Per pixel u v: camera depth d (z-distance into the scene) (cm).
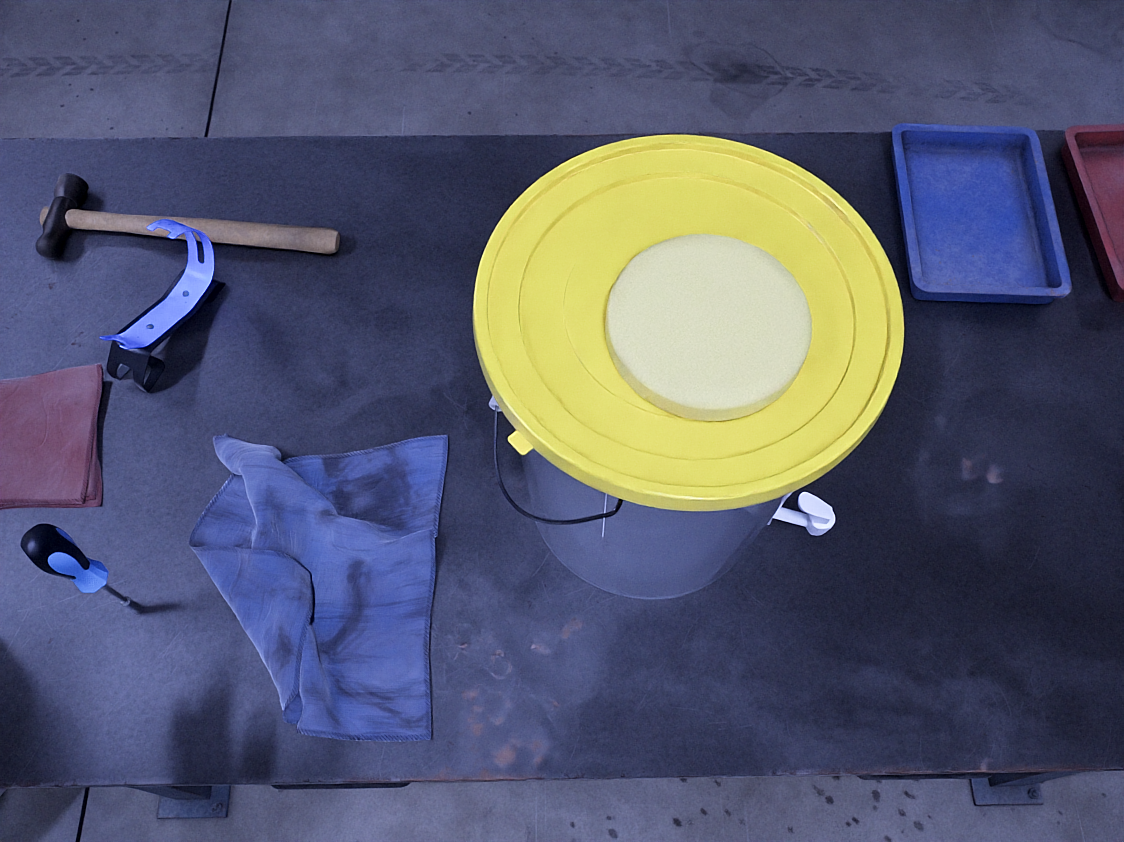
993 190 127.2
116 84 249.0
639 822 173.5
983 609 103.4
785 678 100.2
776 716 98.5
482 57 253.6
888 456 111.1
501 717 98.4
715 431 71.7
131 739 97.4
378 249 123.3
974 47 255.8
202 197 126.7
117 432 112.1
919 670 100.6
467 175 128.5
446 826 173.1
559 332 75.3
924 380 115.4
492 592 104.0
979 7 262.2
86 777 95.8
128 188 127.3
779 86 249.6
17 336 117.5
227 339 117.5
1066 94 248.8
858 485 109.5
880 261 76.5
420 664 100.5
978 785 175.6
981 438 112.1
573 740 97.5
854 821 173.6
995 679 100.2
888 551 106.2
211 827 172.9
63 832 172.4
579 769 96.3
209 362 116.1
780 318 72.5
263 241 121.3
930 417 113.3
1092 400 114.3
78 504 108.1
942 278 121.2
